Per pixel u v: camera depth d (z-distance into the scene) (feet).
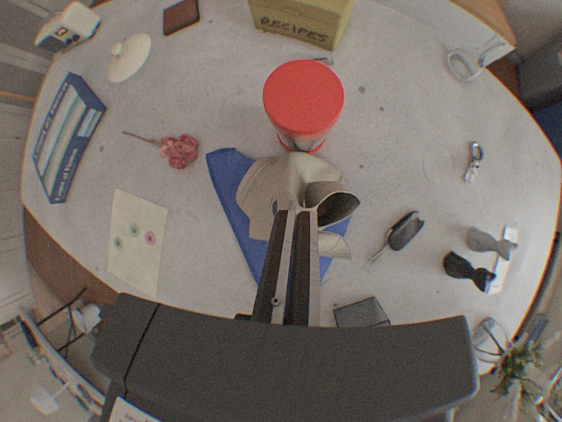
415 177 1.018
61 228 1.294
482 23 0.726
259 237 0.804
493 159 0.938
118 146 1.157
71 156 1.083
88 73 1.136
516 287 0.979
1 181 3.031
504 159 0.923
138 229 1.186
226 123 1.082
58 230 1.303
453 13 0.852
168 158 1.076
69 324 4.056
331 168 0.971
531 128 0.833
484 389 2.404
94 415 1.837
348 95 1.010
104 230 1.228
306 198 0.888
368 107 1.007
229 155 1.083
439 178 1.002
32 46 2.133
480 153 0.941
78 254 1.290
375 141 1.022
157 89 1.097
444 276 1.049
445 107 0.952
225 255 1.152
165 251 1.188
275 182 0.593
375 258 1.055
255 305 0.194
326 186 0.691
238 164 1.047
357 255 1.087
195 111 1.090
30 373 1.423
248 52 1.030
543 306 1.695
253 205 1.034
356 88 1.001
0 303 2.627
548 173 0.833
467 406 2.530
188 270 1.185
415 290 1.075
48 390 1.512
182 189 1.139
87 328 3.822
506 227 0.951
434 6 0.902
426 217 1.031
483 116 0.917
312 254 0.246
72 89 0.985
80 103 0.985
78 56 1.134
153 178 1.151
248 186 1.038
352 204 0.632
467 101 0.923
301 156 0.873
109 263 1.248
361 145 1.032
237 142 1.087
